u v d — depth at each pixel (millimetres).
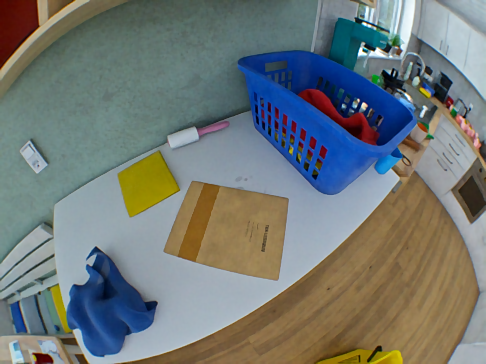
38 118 270
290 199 490
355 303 997
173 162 568
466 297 578
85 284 320
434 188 1500
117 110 442
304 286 1108
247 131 653
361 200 485
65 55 231
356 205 476
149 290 344
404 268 1092
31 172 328
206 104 613
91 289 273
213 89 583
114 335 228
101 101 392
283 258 398
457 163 1071
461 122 921
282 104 429
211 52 479
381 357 455
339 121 502
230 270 380
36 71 182
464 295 623
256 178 531
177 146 582
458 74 808
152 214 460
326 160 394
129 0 225
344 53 590
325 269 1170
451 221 1269
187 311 325
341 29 532
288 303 1044
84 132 412
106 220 441
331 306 1008
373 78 861
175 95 523
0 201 212
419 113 866
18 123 210
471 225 926
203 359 806
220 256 398
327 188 463
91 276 328
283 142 575
